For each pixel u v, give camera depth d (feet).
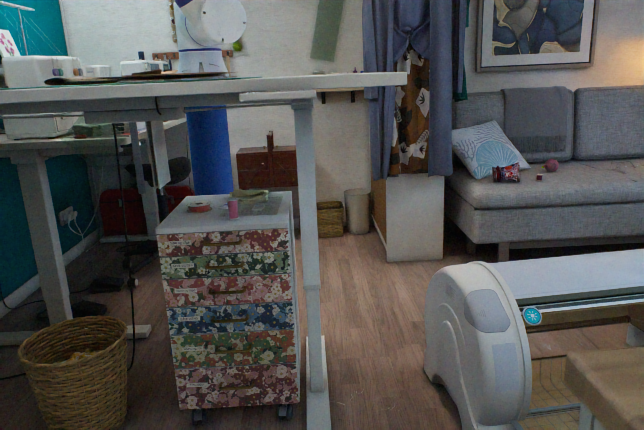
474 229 8.508
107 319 5.468
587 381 0.993
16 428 5.292
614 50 10.905
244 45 10.657
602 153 10.264
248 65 10.764
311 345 5.351
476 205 8.391
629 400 0.906
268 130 11.133
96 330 5.522
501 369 4.350
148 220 11.131
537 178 8.752
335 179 11.463
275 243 4.655
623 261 5.037
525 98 10.023
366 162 11.382
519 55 10.759
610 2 10.648
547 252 9.533
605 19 10.734
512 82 11.018
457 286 4.792
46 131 6.346
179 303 4.782
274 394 5.068
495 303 4.544
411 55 8.358
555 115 10.064
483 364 4.378
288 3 10.468
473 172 9.214
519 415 4.521
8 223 8.207
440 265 9.137
